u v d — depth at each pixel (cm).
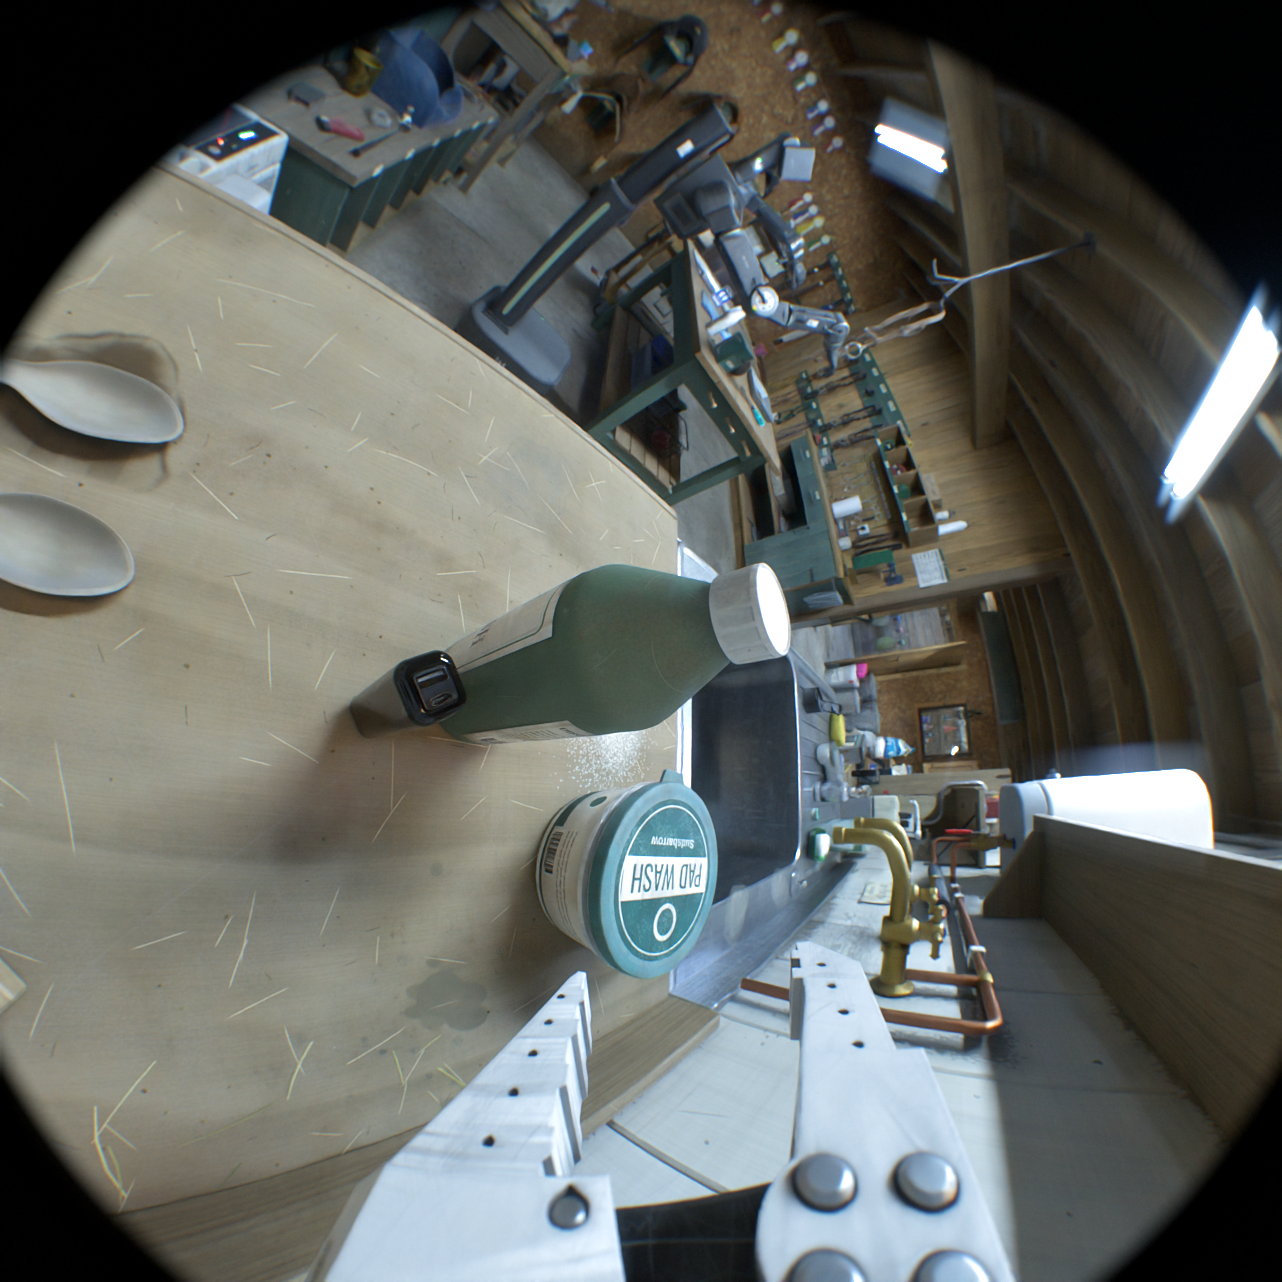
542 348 118.6
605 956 22.1
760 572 11.8
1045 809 59.4
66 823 7.4
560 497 33.7
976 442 213.5
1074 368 101.0
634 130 147.6
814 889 84.6
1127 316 58.4
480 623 26.4
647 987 36.0
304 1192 9.1
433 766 22.7
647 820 25.9
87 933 7.1
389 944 18.6
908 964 43.8
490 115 67.3
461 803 23.9
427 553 23.3
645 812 25.9
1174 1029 12.3
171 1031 8.7
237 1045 10.8
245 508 14.2
